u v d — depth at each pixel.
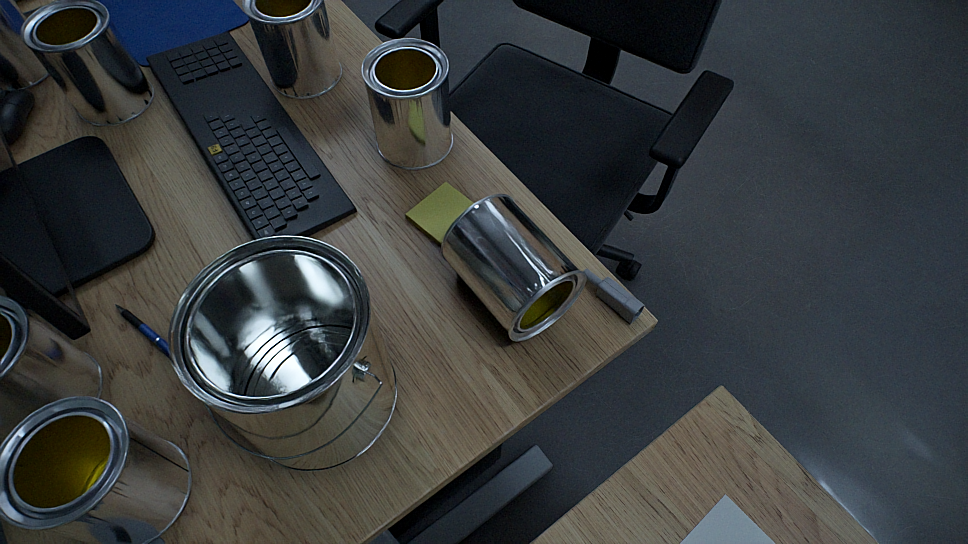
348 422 0.570
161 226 0.806
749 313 1.564
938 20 2.182
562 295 0.734
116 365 0.704
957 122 1.920
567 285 0.727
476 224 0.681
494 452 1.265
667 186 1.158
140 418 0.672
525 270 0.647
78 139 0.867
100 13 0.841
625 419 1.418
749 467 0.647
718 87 1.035
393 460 0.649
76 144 0.862
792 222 1.715
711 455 0.654
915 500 1.328
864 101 1.967
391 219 0.814
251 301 0.628
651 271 1.629
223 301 0.593
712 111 1.007
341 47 0.993
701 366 1.488
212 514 0.620
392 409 0.674
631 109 1.300
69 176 0.832
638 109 1.302
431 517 1.305
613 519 0.620
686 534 0.613
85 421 0.584
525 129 1.260
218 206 0.824
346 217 0.815
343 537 0.610
